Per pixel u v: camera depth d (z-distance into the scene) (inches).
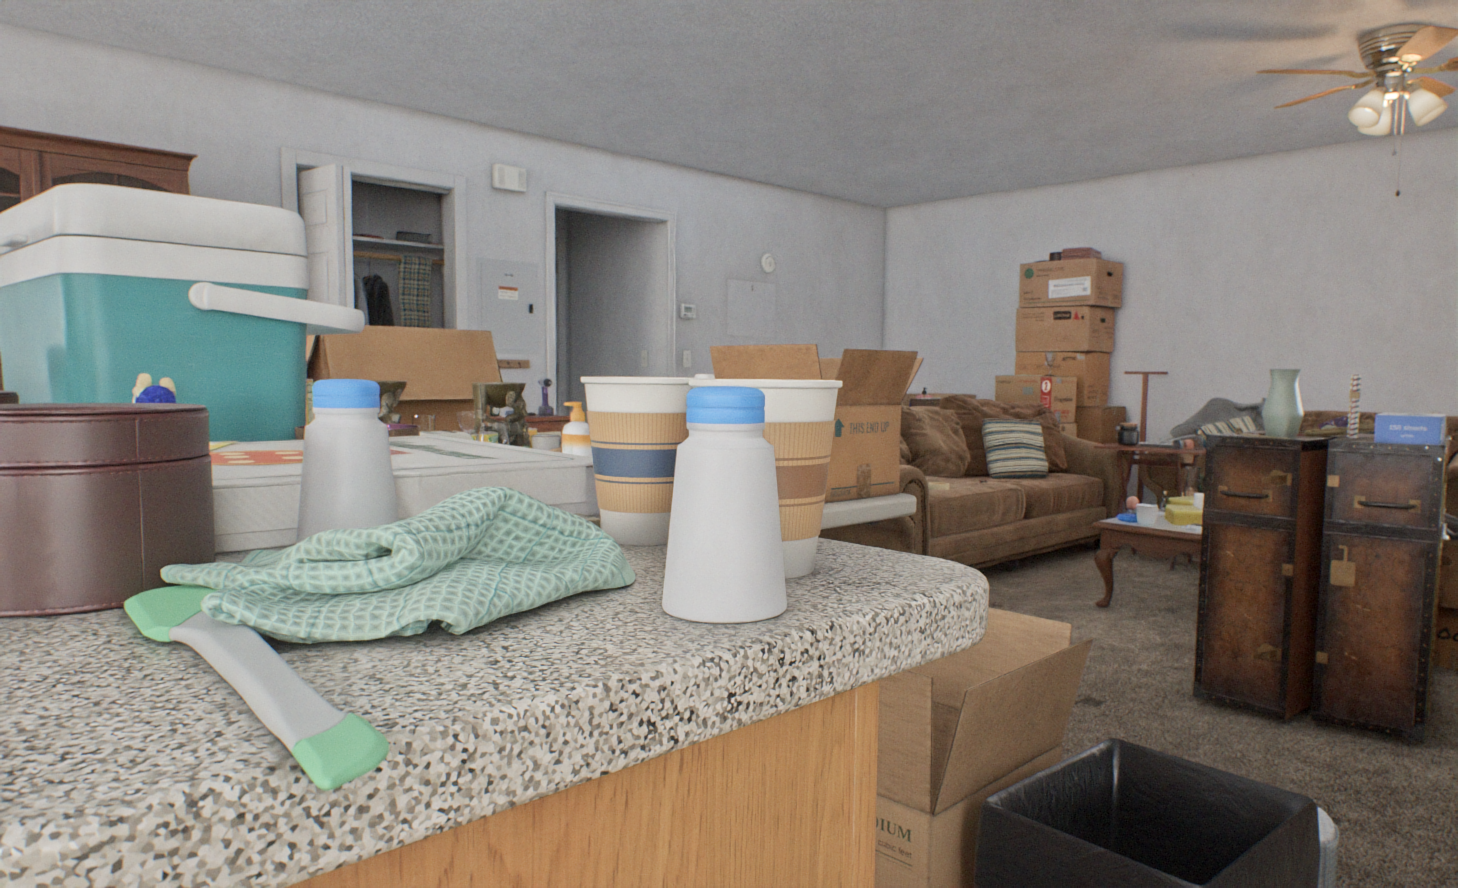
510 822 14.06
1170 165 253.39
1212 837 56.40
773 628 17.33
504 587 17.42
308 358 122.21
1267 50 163.73
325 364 123.45
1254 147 232.63
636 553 24.33
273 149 187.61
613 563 20.33
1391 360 222.69
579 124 217.86
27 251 38.71
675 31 157.70
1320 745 106.81
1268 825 54.19
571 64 175.27
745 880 17.69
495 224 222.12
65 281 35.86
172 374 38.06
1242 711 117.43
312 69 179.86
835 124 215.43
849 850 19.84
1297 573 111.11
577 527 21.23
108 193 36.08
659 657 15.49
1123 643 146.73
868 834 20.29
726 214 272.39
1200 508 172.92
